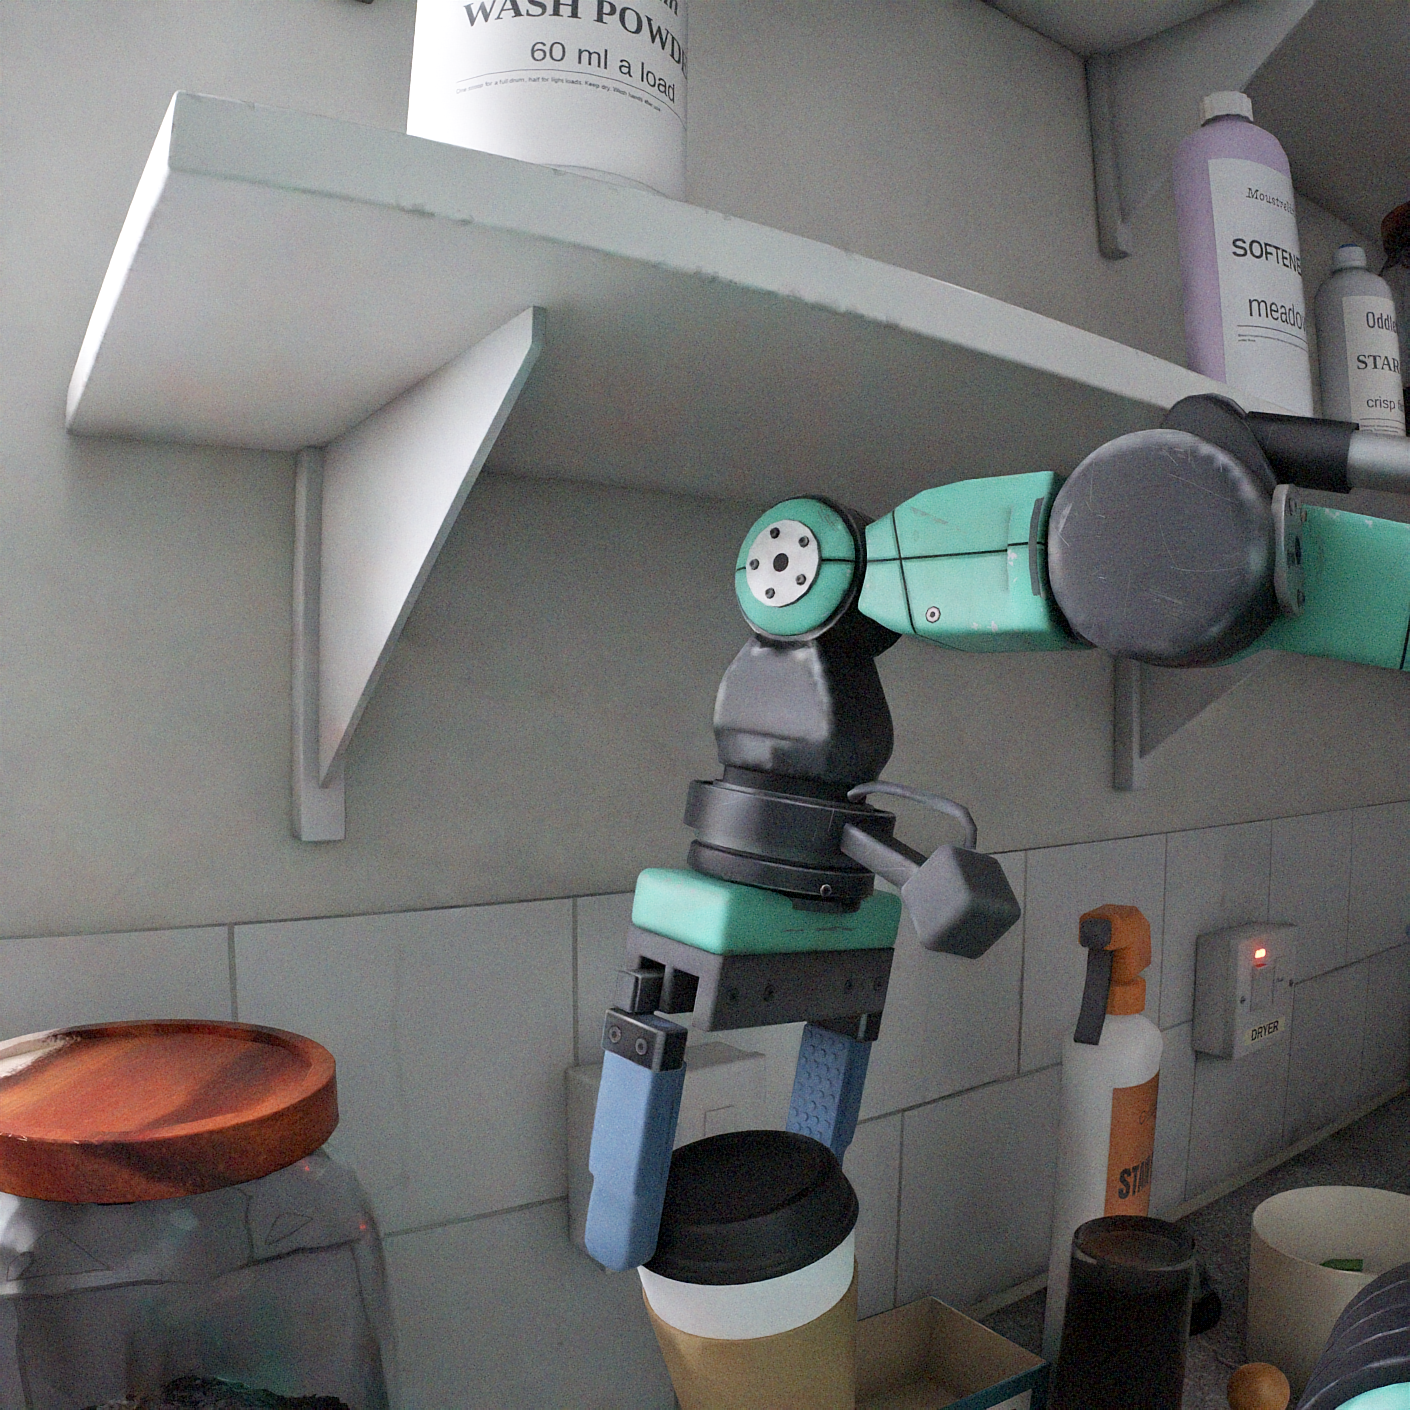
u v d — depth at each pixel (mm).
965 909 256
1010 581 268
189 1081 323
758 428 415
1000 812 676
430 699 478
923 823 640
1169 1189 783
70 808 397
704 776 557
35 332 384
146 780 413
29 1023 380
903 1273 629
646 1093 284
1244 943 760
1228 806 824
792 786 304
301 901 447
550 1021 502
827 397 371
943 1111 643
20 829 386
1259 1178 842
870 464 474
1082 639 269
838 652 313
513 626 499
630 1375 526
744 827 298
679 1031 286
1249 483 228
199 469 422
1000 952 667
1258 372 573
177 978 412
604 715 525
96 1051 345
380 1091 458
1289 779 878
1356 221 952
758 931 292
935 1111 639
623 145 294
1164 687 713
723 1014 287
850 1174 603
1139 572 242
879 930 330
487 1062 485
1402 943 1007
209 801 427
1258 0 623
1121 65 715
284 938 436
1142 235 765
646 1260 291
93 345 301
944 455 454
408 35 462
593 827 523
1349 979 940
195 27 409
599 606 523
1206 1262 709
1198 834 786
